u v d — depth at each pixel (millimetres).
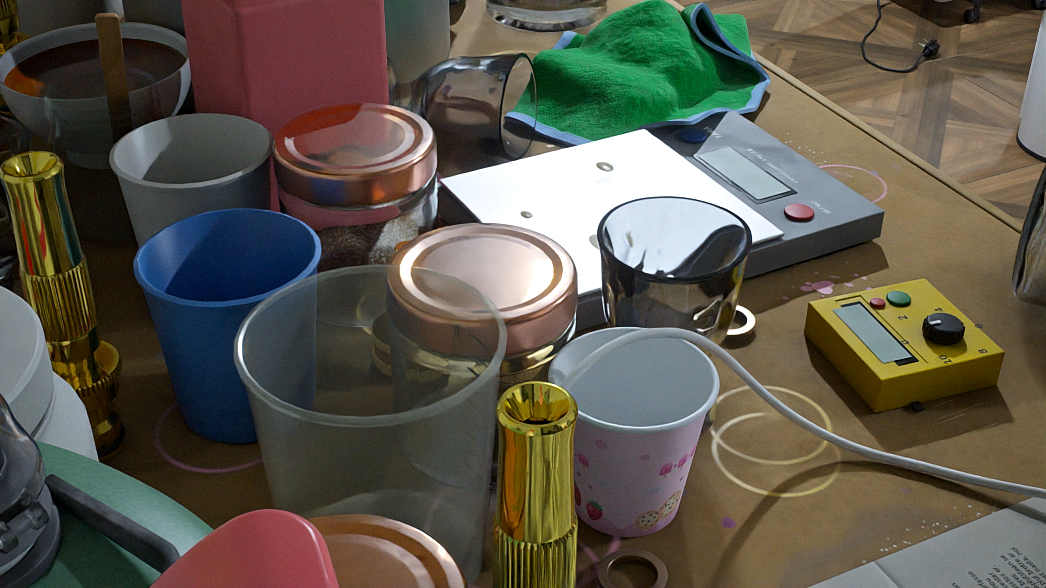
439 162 742
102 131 695
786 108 804
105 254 659
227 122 622
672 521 503
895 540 495
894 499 514
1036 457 535
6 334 369
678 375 503
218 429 532
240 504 509
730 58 847
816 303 595
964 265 656
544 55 793
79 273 485
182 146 627
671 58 805
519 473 354
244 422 529
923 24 3169
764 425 551
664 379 508
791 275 648
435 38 818
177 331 504
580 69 783
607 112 766
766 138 730
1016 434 547
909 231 684
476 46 879
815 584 476
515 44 882
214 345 503
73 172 730
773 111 800
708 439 543
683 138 725
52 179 461
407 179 570
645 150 709
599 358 475
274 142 584
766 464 530
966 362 560
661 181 680
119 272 645
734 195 676
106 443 524
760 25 3154
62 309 485
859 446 531
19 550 236
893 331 578
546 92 783
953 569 481
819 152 756
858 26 3155
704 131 736
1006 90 2861
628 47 817
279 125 635
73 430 381
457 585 362
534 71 790
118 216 690
